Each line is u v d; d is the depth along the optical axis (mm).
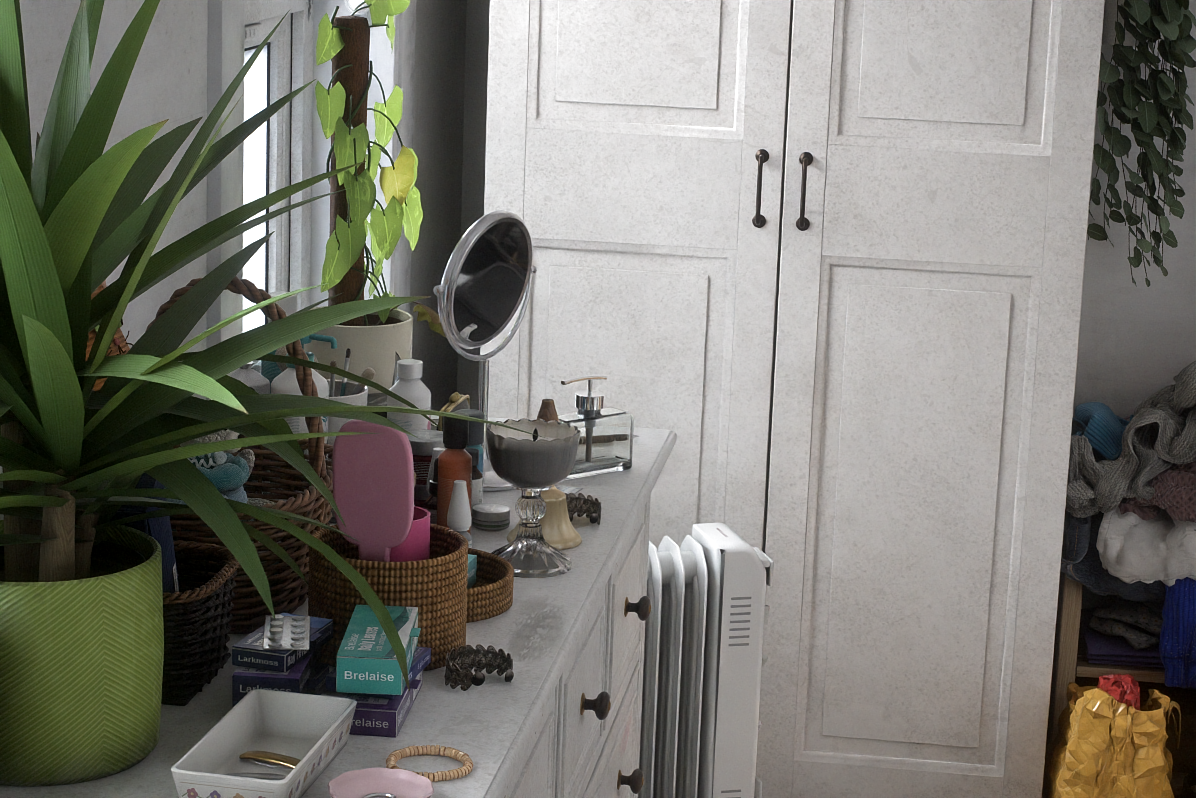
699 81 4069
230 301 3180
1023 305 4073
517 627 2419
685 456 4209
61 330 1865
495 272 2919
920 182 4046
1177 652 4324
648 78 4080
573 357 4200
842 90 4041
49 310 1847
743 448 4185
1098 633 4545
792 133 4059
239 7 3129
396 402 2811
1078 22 3955
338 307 2009
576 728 2683
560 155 4123
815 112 4046
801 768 4292
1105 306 4642
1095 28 3953
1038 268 4049
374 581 2246
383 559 2254
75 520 2036
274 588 2368
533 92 4110
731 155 4082
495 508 2766
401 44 4086
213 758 1993
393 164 3252
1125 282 4627
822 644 4248
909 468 4157
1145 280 4357
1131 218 4461
